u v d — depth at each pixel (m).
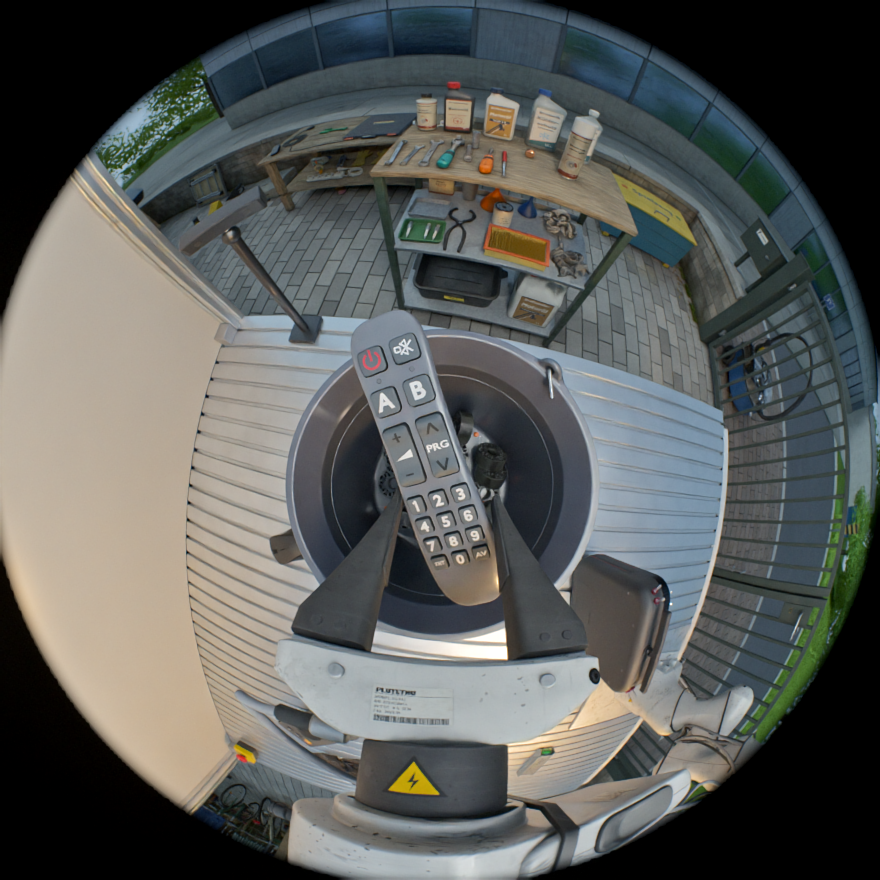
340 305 1.389
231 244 0.244
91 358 0.177
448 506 0.169
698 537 0.465
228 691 0.402
